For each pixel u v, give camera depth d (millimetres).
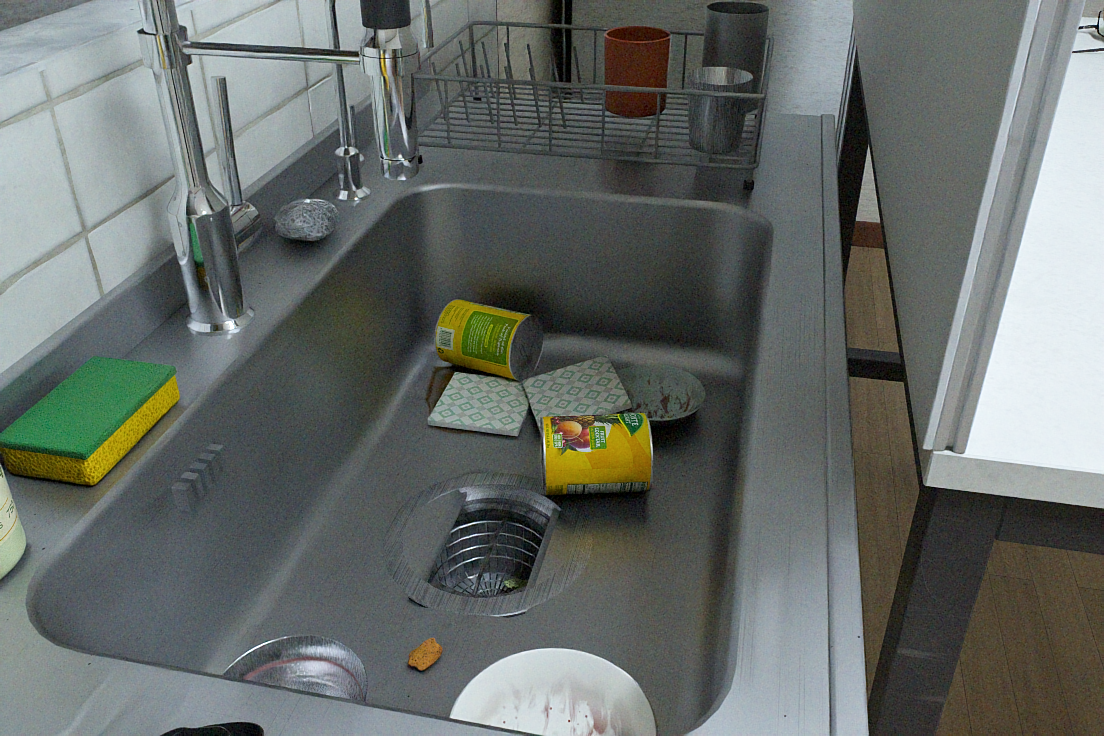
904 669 733
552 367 1165
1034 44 491
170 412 730
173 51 719
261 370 826
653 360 1165
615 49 1190
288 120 1055
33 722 495
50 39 747
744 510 635
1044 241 890
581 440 922
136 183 812
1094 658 1626
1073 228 914
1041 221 928
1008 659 1624
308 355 909
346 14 1165
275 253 964
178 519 725
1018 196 531
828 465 668
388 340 1102
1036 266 846
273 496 867
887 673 744
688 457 1014
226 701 506
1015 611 1716
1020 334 747
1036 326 757
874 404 2265
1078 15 480
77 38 750
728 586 672
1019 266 846
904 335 743
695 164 1093
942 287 616
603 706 713
